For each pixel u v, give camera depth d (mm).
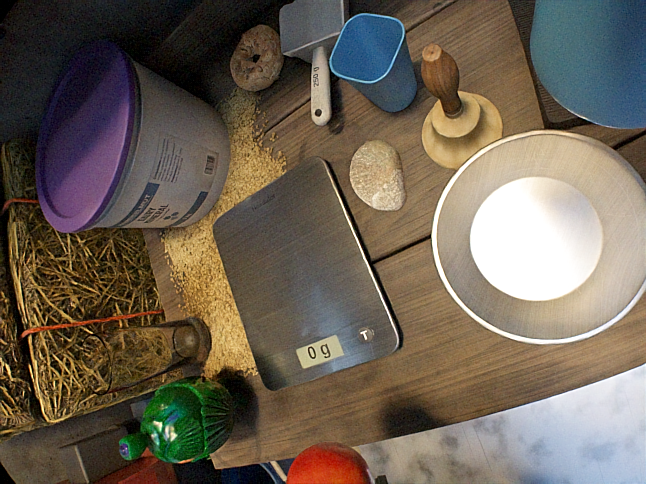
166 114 385
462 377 344
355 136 406
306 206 412
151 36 461
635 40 53
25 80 424
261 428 457
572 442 400
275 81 461
